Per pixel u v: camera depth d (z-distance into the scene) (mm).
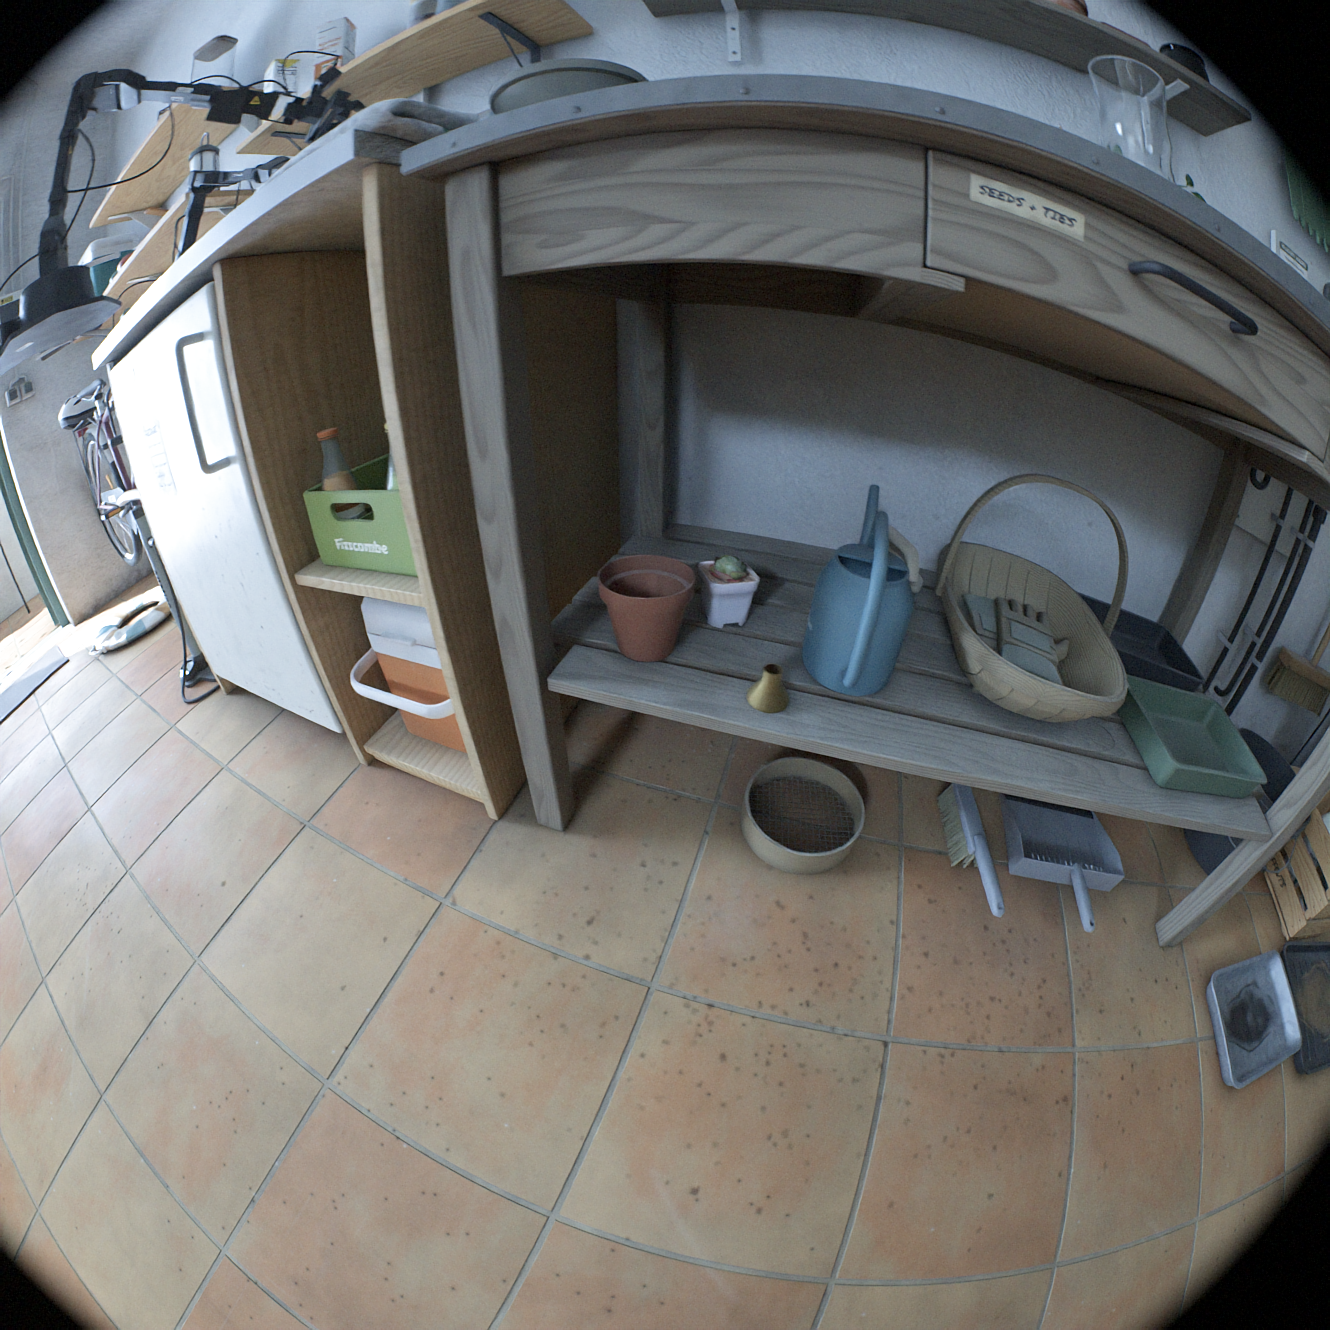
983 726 495
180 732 929
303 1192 296
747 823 728
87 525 1423
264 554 608
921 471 755
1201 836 534
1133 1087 291
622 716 977
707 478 923
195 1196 231
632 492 997
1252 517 414
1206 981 350
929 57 274
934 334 606
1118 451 551
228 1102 361
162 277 338
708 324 745
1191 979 369
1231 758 364
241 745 902
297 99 320
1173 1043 307
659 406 797
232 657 870
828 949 588
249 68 419
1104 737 457
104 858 616
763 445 845
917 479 766
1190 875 518
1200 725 441
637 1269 276
